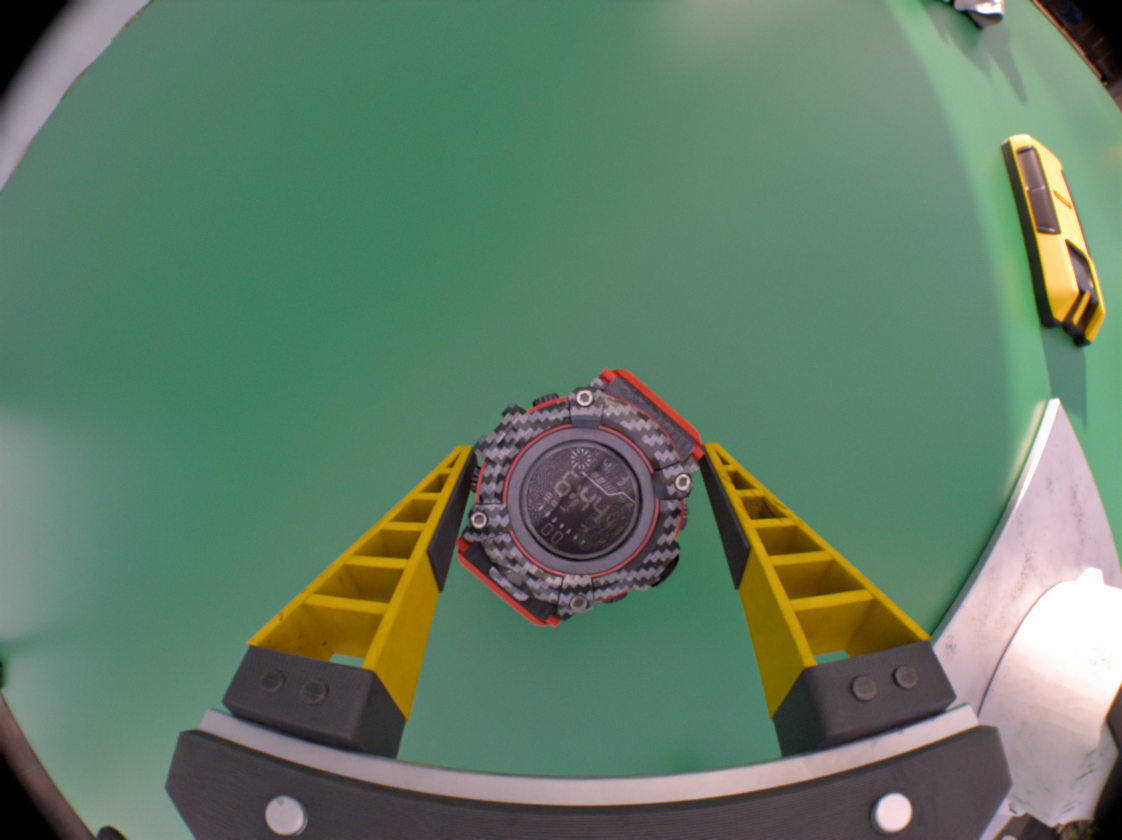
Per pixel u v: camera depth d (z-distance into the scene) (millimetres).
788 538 91
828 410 184
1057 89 234
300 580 171
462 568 174
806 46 206
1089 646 116
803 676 57
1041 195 178
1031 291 196
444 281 184
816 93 201
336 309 182
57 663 154
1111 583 171
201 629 166
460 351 181
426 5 201
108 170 188
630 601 174
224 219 185
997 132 210
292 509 173
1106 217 214
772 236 190
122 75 198
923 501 181
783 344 186
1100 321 170
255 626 168
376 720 56
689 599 175
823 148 197
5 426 167
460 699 169
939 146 203
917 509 181
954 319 191
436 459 177
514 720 168
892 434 184
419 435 178
